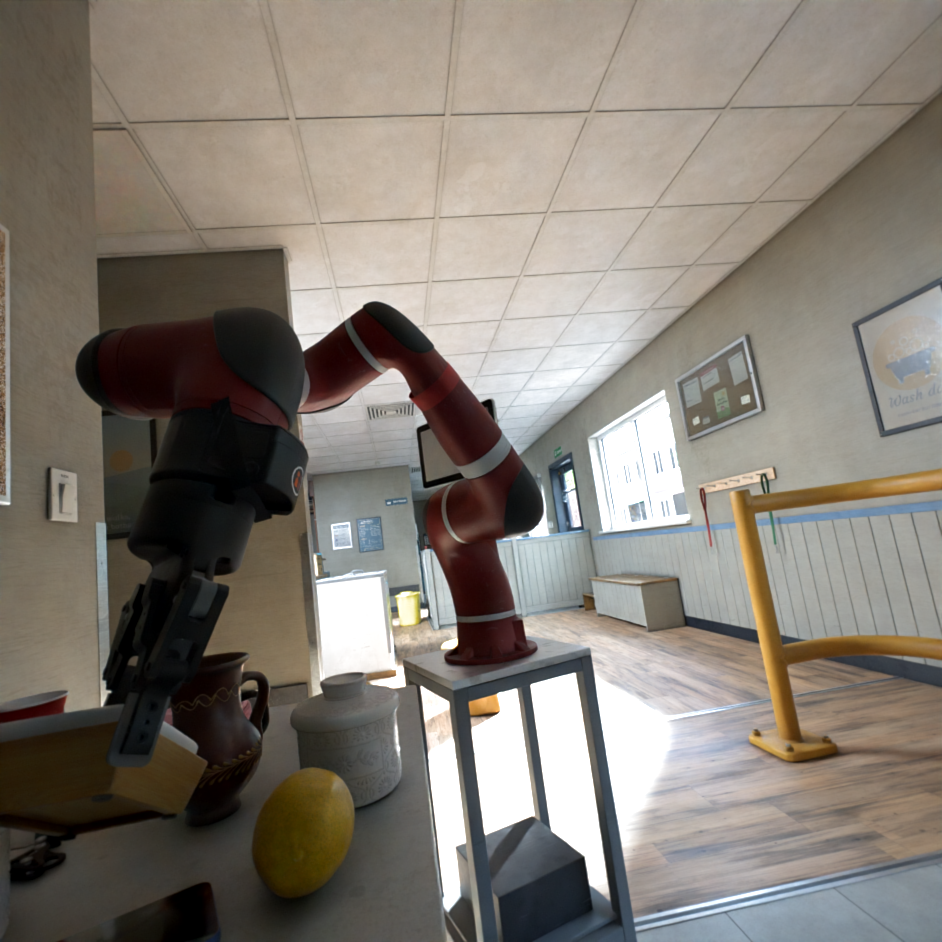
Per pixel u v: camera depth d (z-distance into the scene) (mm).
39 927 358
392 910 329
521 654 1022
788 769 1857
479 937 863
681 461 4422
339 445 7231
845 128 2325
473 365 4739
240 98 1805
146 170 2047
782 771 1848
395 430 6765
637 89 1977
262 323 407
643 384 4919
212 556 329
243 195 2266
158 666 277
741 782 1809
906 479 1916
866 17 1801
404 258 2900
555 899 964
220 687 495
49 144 1186
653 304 3909
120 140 1896
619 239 2984
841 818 1531
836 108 2194
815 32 1833
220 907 354
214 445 351
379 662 4122
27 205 1084
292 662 2354
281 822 342
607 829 985
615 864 977
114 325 2511
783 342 3169
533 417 7038
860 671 2812
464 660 1024
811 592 3161
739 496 2126
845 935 1117
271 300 2613
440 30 1658
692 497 4319
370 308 770
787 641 3411
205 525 332
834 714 2287
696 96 2045
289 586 2405
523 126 2084
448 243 2811
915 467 2456
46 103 1192
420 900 335
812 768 1843
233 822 476
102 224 2314
